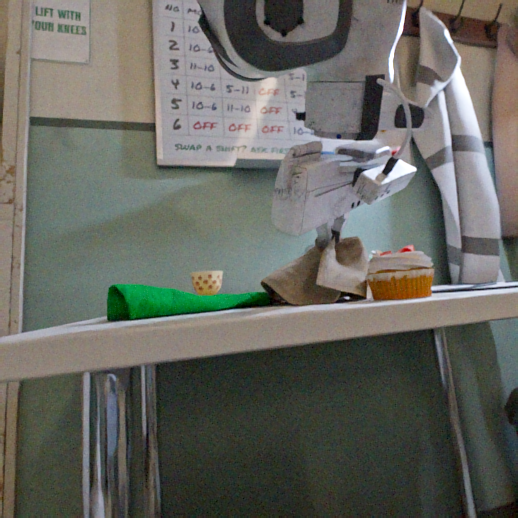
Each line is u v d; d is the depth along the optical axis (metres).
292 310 0.274
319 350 0.873
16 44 0.798
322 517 0.801
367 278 0.345
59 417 0.700
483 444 0.948
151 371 0.678
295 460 0.808
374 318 0.262
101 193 0.801
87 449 0.244
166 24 0.909
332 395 0.861
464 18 1.215
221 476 0.760
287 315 0.245
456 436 0.833
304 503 0.796
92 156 0.811
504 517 0.921
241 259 0.862
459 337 0.991
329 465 0.827
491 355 1.009
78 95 0.829
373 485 0.847
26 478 0.668
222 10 0.273
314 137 0.968
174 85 0.884
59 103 0.814
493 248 0.908
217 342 0.228
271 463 0.793
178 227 0.835
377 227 0.986
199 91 0.900
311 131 0.968
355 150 0.397
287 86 0.975
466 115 0.977
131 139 0.843
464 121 0.974
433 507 0.877
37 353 0.200
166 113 0.864
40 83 0.810
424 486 0.881
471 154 0.953
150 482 0.643
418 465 0.887
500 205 1.100
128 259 0.791
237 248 0.864
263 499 0.774
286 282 0.402
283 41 0.269
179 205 0.845
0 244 0.716
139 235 0.807
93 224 0.784
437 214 1.051
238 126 0.911
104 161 0.816
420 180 1.058
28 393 0.693
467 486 0.814
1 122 2.272
